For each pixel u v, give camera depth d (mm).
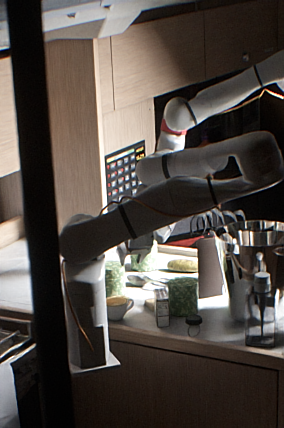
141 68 3028
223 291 2631
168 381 2376
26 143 1050
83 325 2156
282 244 2302
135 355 2391
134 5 2695
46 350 1162
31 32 996
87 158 2929
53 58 2835
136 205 2022
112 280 2592
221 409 2334
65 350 1172
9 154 2880
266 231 2480
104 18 2602
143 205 2017
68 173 2986
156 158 2163
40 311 1141
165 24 3105
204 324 2430
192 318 2331
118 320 2477
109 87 2887
